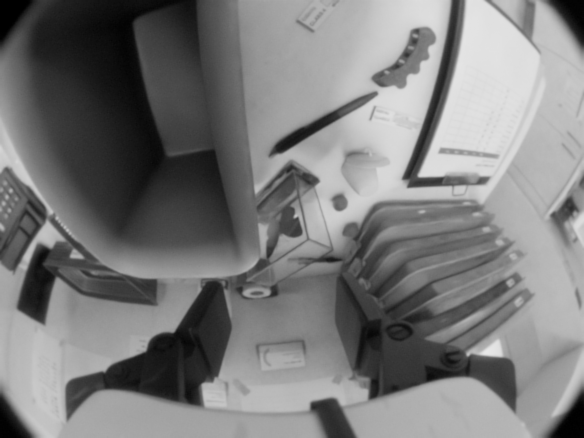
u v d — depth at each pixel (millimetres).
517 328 800
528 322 707
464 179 267
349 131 225
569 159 419
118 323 372
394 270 351
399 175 286
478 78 141
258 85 173
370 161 208
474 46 111
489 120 185
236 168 85
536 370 444
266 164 247
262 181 267
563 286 455
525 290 194
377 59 158
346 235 349
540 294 657
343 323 86
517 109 162
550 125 519
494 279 291
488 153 233
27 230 168
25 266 344
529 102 151
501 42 93
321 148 239
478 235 276
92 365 275
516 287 907
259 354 382
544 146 628
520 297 187
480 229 296
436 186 288
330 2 113
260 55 150
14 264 144
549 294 572
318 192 295
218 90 60
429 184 282
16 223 150
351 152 248
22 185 145
